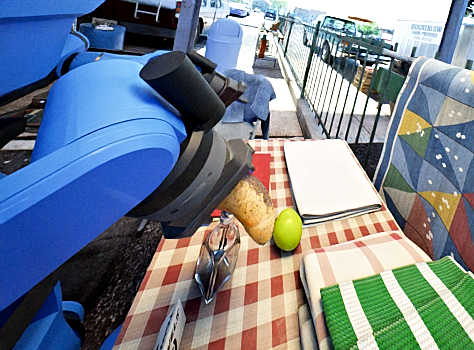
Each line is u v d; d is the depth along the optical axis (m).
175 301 0.292
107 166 0.094
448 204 0.471
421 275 0.318
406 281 0.307
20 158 1.052
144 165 0.110
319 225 0.449
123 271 0.730
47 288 0.252
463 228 0.413
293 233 0.378
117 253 0.774
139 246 0.810
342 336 0.233
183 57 0.150
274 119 2.017
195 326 0.274
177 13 3.078
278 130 1.842
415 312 0.261
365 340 0.227
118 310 0.642
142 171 0.110
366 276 0.315
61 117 0.110
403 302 0.276
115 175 0.099
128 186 0.107
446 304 0.276
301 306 0.309
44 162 0.087
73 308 0.308
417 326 0.247
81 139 0.097
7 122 0.221
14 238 0.077
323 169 0.608
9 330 0.210
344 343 0.227
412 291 0.292
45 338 0.249
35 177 0.082
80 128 0.102
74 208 0.090
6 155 1.051
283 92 2.779
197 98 0.163
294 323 0.297
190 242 0.365
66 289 0.660
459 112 0.485
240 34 2.396
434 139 0.526
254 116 1.201
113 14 2.792
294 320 0.300
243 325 0.284
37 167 0.086
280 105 2.359
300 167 0.584
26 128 1.226
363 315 0.256
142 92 0.141
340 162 0.652
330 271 0.317
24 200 0.077
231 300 0.305
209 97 0.177
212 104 0.181
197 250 0.356
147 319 0.270
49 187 0.081
